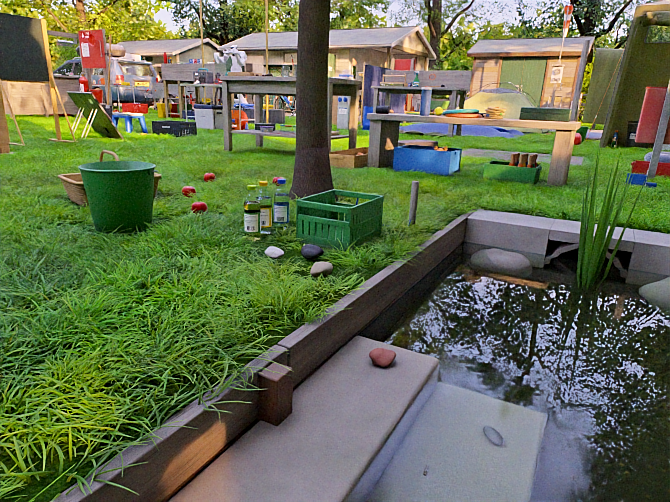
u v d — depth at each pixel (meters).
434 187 2.998
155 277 1.389
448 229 2.176
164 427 0.821
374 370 1.231
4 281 1.328
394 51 18.610
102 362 0.941
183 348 1.042
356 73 17.259
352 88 4.442
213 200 2.473
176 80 10.218
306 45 2.357
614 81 9.848
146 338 1.052
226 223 2.011
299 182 2.550
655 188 3.336
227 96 4.560
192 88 13.293
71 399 0.856
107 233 1.845
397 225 2.133
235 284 1.372
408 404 1.105
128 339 1.071
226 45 19.031
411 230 2.015
